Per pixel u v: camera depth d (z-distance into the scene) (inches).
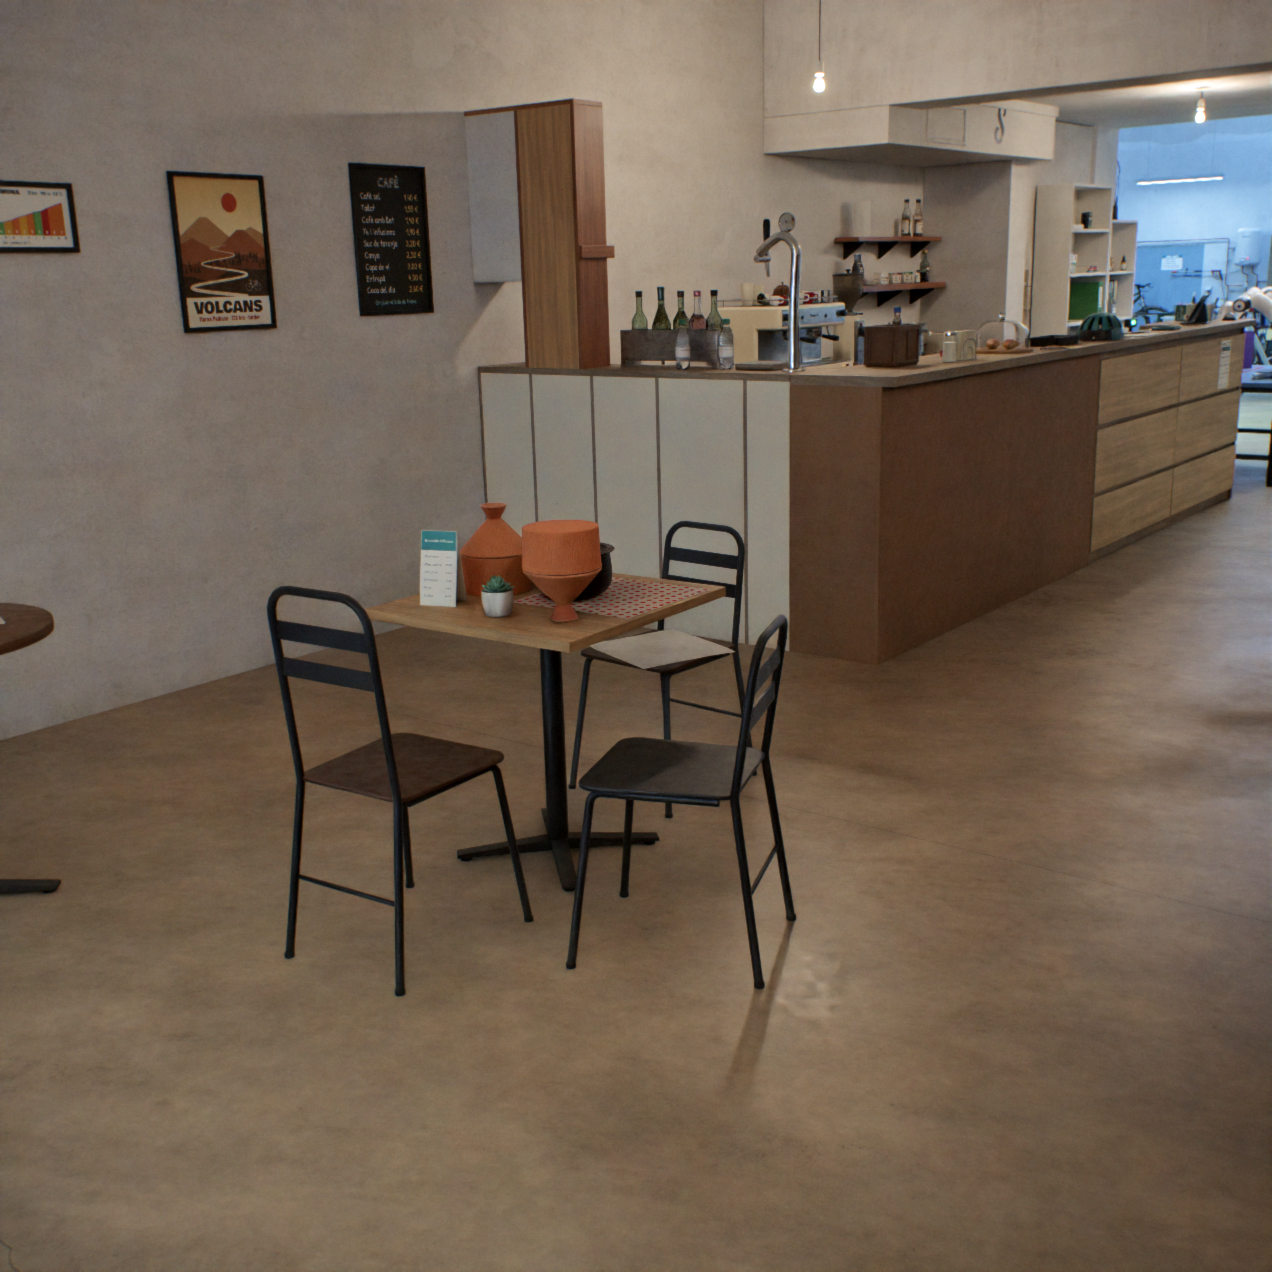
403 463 257.25
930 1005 123.66
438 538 148.47
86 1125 109.80
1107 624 250.68
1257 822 161.82
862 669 226.80
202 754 194.58
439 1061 116.93
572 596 140.09
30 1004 128.43
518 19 266.18
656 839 159.36
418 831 165.36
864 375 220.82
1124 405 303.29
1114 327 291.05
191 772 187.56
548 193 250.04
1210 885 145.96
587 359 254.24
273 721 208.25
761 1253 93.37
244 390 228.14
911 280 389.59
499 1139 106.24
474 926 140.84
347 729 203.58
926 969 129.94
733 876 150.76
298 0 227.18
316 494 242.36
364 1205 99.27
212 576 227.81
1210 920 138.33
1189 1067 113.53
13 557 201.17
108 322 208.07
